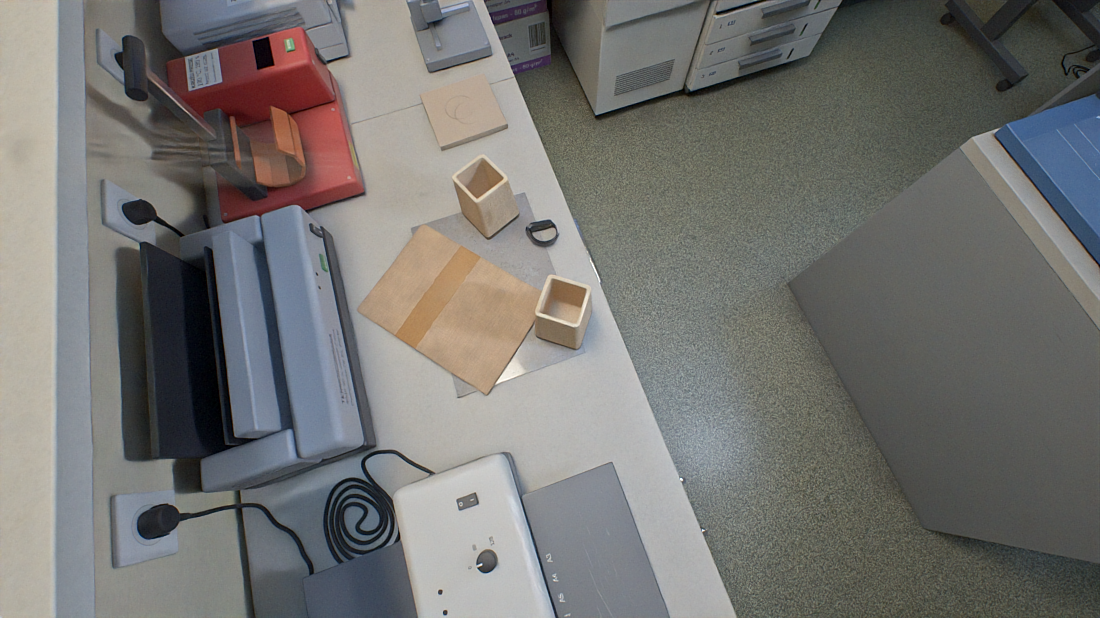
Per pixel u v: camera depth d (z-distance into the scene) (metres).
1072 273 0.876
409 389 0.776
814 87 2.088
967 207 1.025
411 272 0.838
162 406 0.583
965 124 2.010
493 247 0.855
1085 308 0.874
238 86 0.813
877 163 1.953
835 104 2.056
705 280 1.795
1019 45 2.147
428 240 0.857
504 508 0.617
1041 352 0.975
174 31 0.849
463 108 0.946
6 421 0.251
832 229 1.857
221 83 0.805
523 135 0.939
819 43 2.171
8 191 0.299
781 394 1.649
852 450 1.584
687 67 1.902
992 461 1.174
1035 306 0.957
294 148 0.794
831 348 1.652
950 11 2.136
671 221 1.880
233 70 0.812
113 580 0.513
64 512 0.241
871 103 2.054
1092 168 0.896
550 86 2.115
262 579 0.688
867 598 1.442
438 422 0.758
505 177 0.762
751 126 2.025
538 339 0.796
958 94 2.062
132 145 0.774
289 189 0.848
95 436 0.547
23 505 0.237
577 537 0.654
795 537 1.501
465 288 0.824
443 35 0.990
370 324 0.814
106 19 0.816
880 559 1.476
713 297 1.772
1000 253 0.989
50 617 0.221
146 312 0.614
